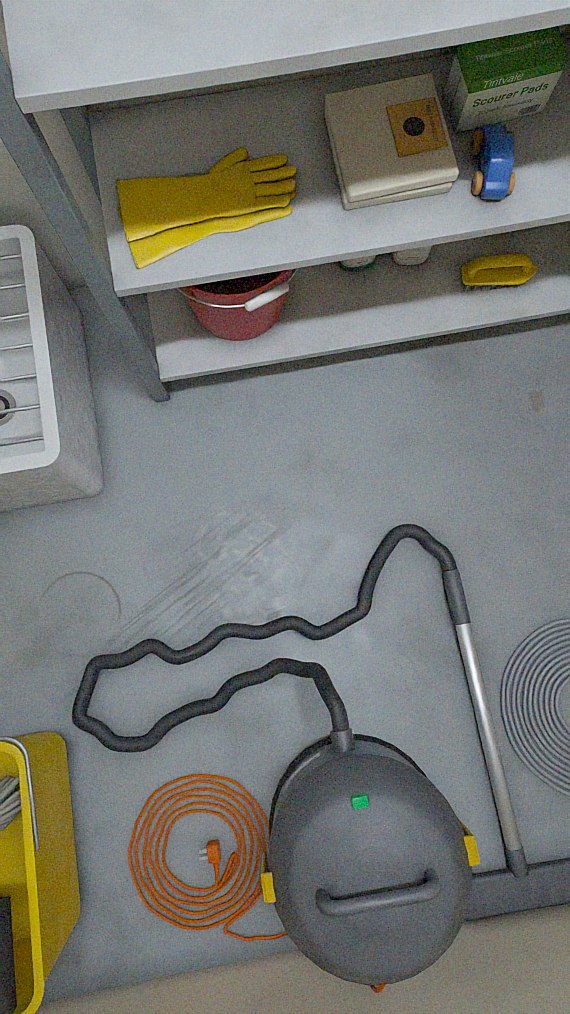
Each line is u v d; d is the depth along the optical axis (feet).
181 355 4.670
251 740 4.625
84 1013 4.119
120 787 4.577
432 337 5.168
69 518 4.926
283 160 3.499
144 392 5.104
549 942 3.979
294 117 3.587
